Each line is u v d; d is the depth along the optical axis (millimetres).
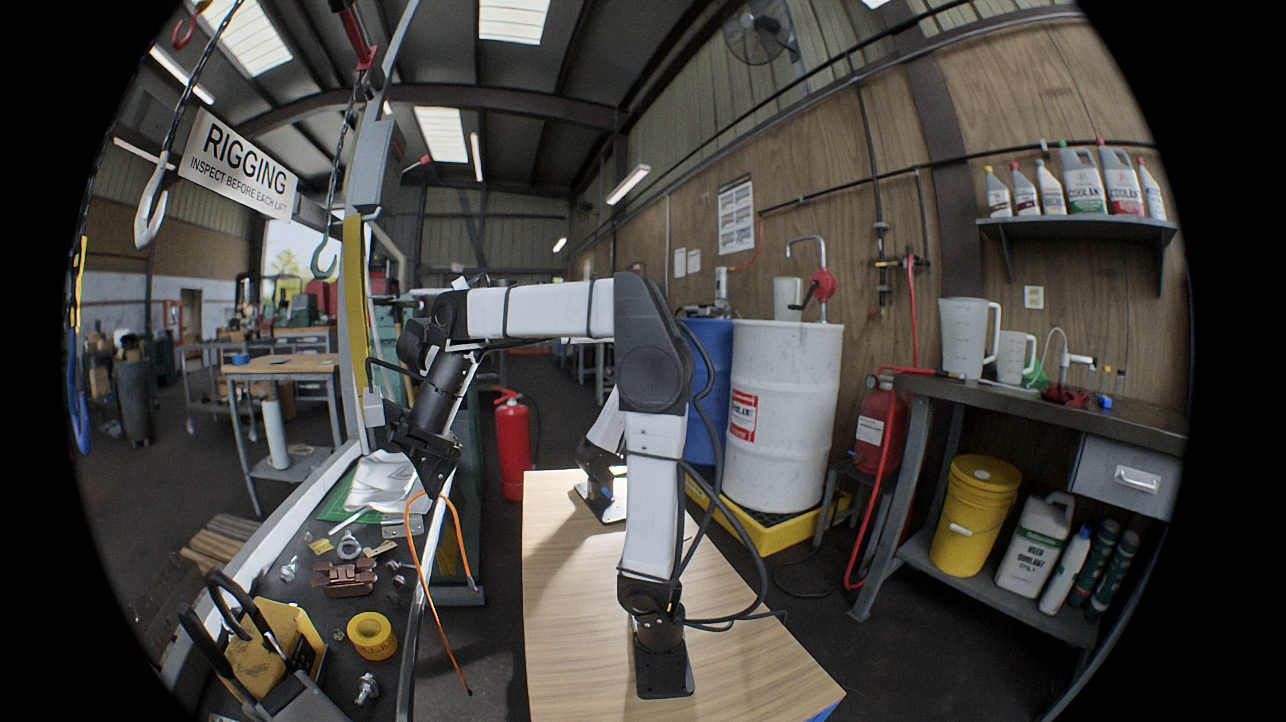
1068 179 360
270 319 2753
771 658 329
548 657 345
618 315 309
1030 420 699
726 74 2721
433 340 383
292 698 88
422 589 403
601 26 3384
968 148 837
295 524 431
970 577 641
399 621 329
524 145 7179
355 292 688
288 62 2304
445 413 404
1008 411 490
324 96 3442
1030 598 374
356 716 151
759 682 292
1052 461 566
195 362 4848
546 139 6553
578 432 3136
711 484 1826
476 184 8991
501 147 7238
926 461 1163
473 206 9172
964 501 717
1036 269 656
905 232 1272
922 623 715
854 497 1573
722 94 2840
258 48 1540
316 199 6820
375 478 713
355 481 664
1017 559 488
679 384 300
